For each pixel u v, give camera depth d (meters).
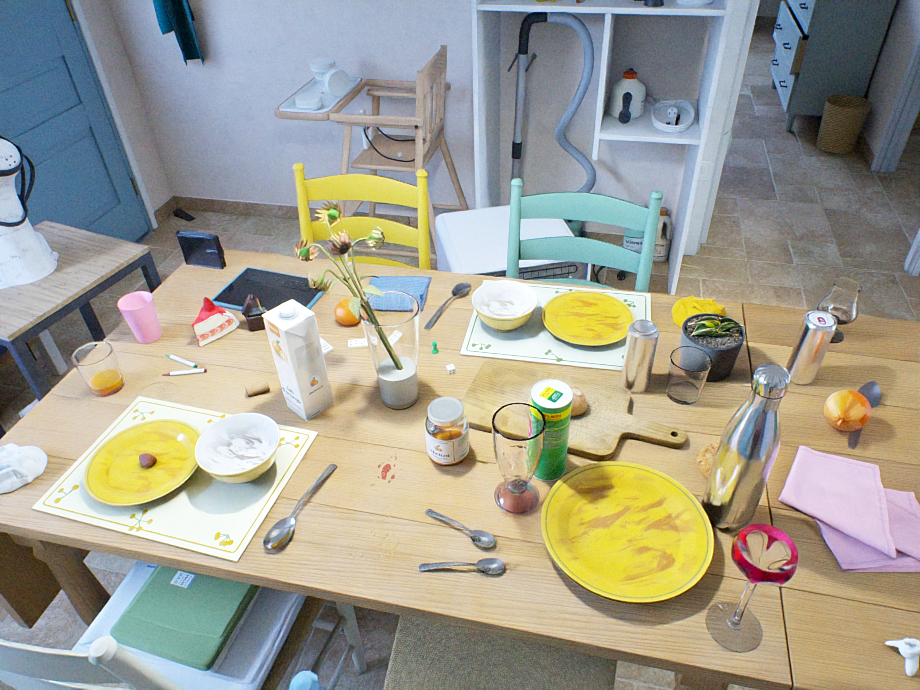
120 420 1.318
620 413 1.273
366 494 1.165
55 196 2.895
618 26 2.630
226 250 1.821
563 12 2.482
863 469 1.176
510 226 1.792
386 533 1.101
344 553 1.074
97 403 1.365
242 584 1.304
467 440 1.197
